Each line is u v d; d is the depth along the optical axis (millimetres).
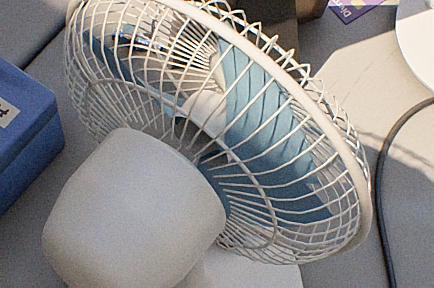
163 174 804
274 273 1088
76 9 867
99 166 815
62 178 1155
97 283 797
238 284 1072
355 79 1208
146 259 796
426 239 1127
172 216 801
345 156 778
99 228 791
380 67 1215
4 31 1233
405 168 1162
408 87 1204
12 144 1068
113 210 793
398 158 1167
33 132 1090
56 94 1199
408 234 1130
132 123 1184
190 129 900
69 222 799
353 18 1240
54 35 1245
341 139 773
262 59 755
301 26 1237
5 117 1077
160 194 800
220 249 1087
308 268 1113
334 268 1113
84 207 799
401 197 1147
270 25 1127
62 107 1192
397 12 1226
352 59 1219
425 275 1111
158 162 808
